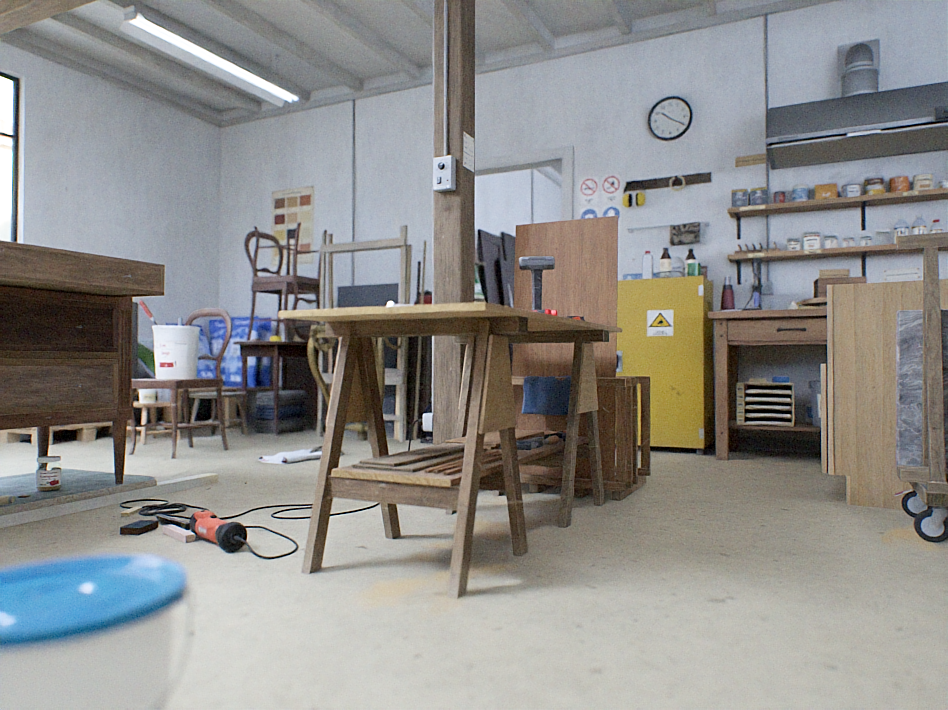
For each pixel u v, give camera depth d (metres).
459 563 1.662
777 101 4.507
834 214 4.349
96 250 5.565
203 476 3.160
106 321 2.731
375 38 5.132
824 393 2.797
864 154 4.189
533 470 3.054
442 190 2.978
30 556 1.999
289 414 5.554
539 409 2.969
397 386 5.128
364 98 5.973
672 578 1.802
